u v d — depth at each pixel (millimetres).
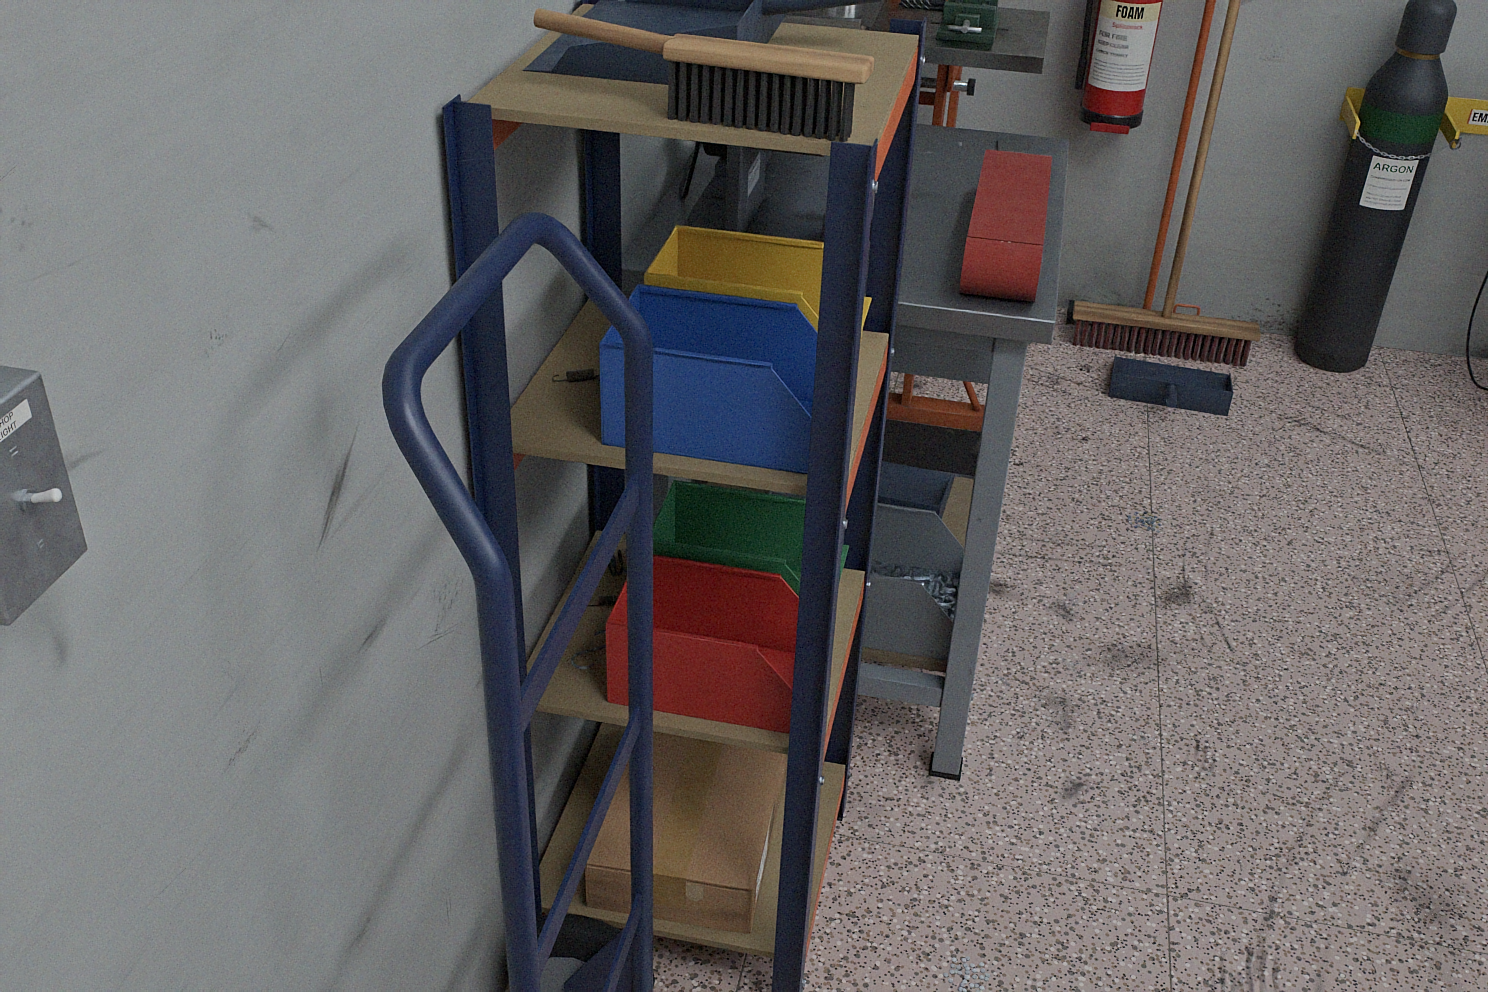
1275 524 3043
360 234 1221
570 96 1394
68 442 871
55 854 919
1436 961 2102
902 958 2073
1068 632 2714
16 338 812
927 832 2278
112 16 854
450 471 995
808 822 1748
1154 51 3482
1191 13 3418
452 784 1661
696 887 1918
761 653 1859
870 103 1407
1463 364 3688
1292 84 3456
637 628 1504
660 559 1820
